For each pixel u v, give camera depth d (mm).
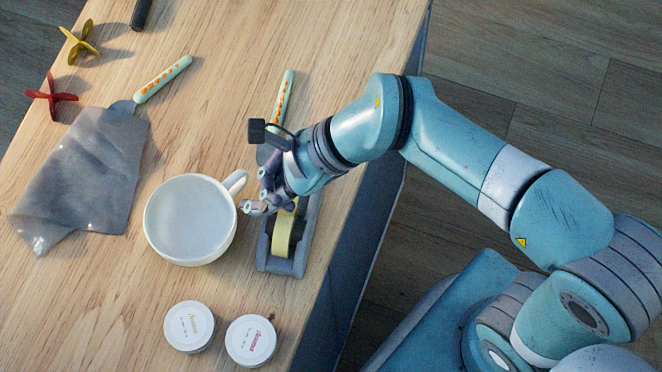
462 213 1974
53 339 1039
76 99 1143
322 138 883
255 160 1113
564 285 710
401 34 1172
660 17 2138
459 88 2084
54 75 1163
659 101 2059
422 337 1166
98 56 1169
